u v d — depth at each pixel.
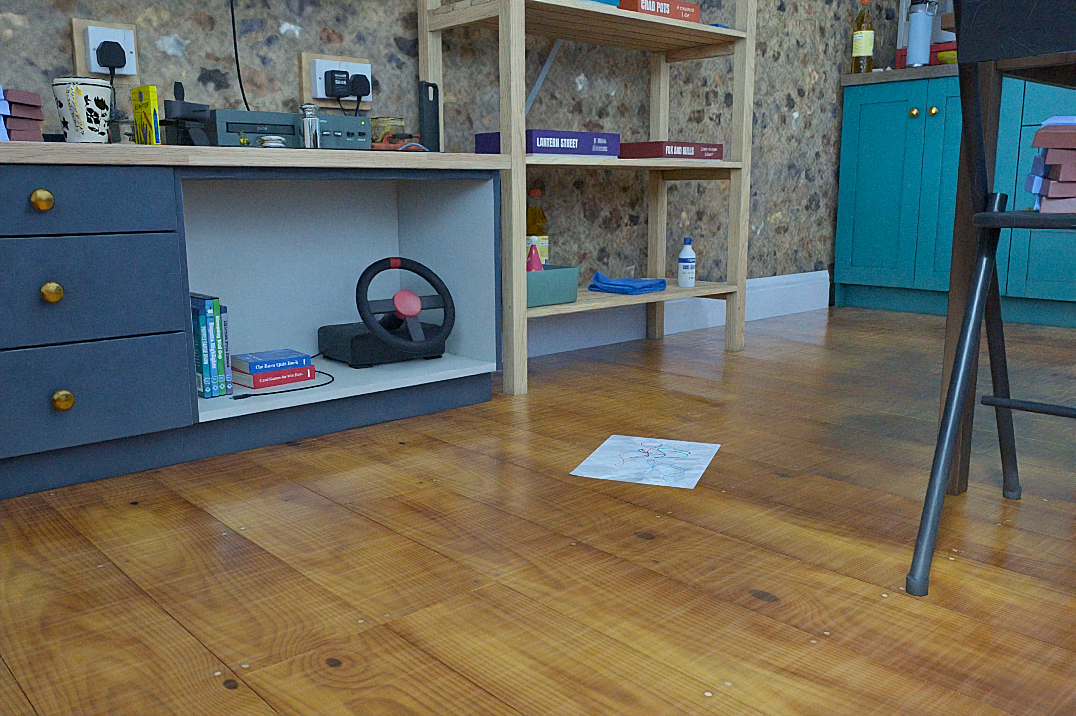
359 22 2.214
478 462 1.650
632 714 0.856
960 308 1.411
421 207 2.208
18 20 1.737
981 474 1.565
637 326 2.981
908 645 0.982
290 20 2.097
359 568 1.191
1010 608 1.067
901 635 1.004
